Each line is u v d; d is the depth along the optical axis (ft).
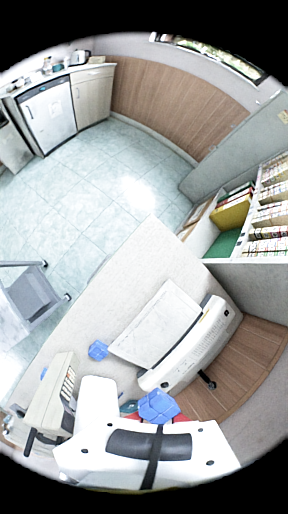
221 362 1.189
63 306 3.241
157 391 0.388
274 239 0.641
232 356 1.125
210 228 2.376
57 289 3.215
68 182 3.220
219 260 1.108
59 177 3.155
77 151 3.218
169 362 0.932
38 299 2.177
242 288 1.069
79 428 0.342
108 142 3.405
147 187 3.659
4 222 2.809
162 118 2.658
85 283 3.362
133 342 0.986
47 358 0.937
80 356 1.007
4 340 1.071
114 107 2.812
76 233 3.310
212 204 2.402
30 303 2.136
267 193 0.890
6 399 2.157
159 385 0.880
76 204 3.291
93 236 3.396
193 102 1.522
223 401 0.692
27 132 1.572
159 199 3.727
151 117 2.803
